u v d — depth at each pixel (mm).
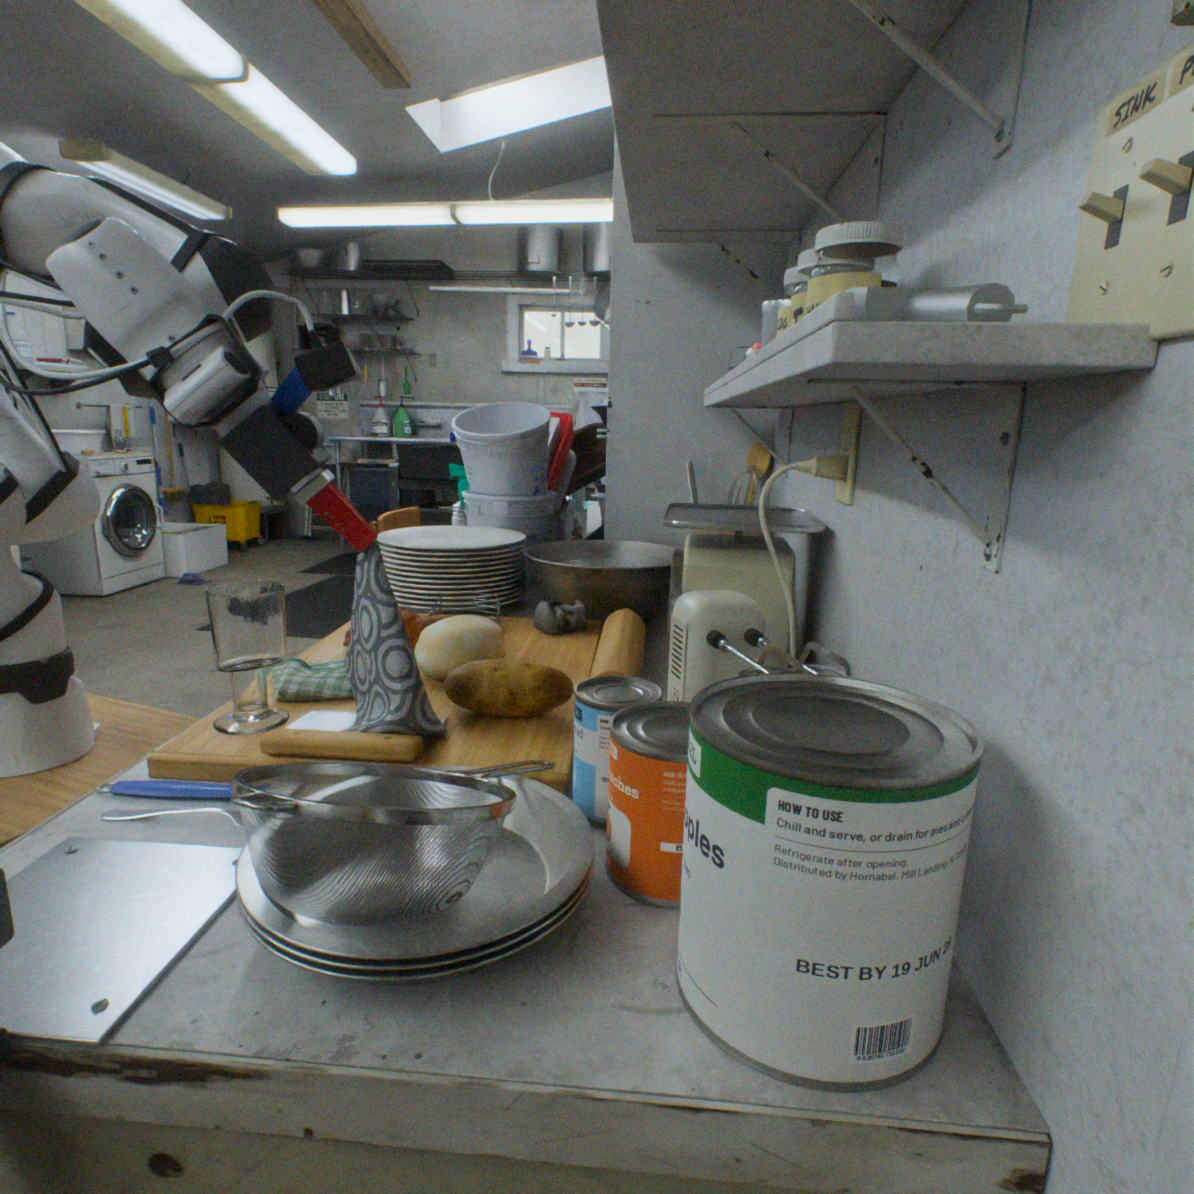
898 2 565
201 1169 460
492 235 6565
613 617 1134
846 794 371
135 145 4266
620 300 1403
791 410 1233
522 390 6830
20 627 953
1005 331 331
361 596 791
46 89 3583
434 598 1303
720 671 715
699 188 1021
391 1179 449
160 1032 437
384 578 779
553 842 591
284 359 6958
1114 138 359
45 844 622
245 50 3614
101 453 4905
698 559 953
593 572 1226
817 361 369
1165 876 310
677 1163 406
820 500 997
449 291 6698
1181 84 313
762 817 391
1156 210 325
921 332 334
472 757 745
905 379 444
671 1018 455
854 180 887
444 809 442
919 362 337
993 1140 386
